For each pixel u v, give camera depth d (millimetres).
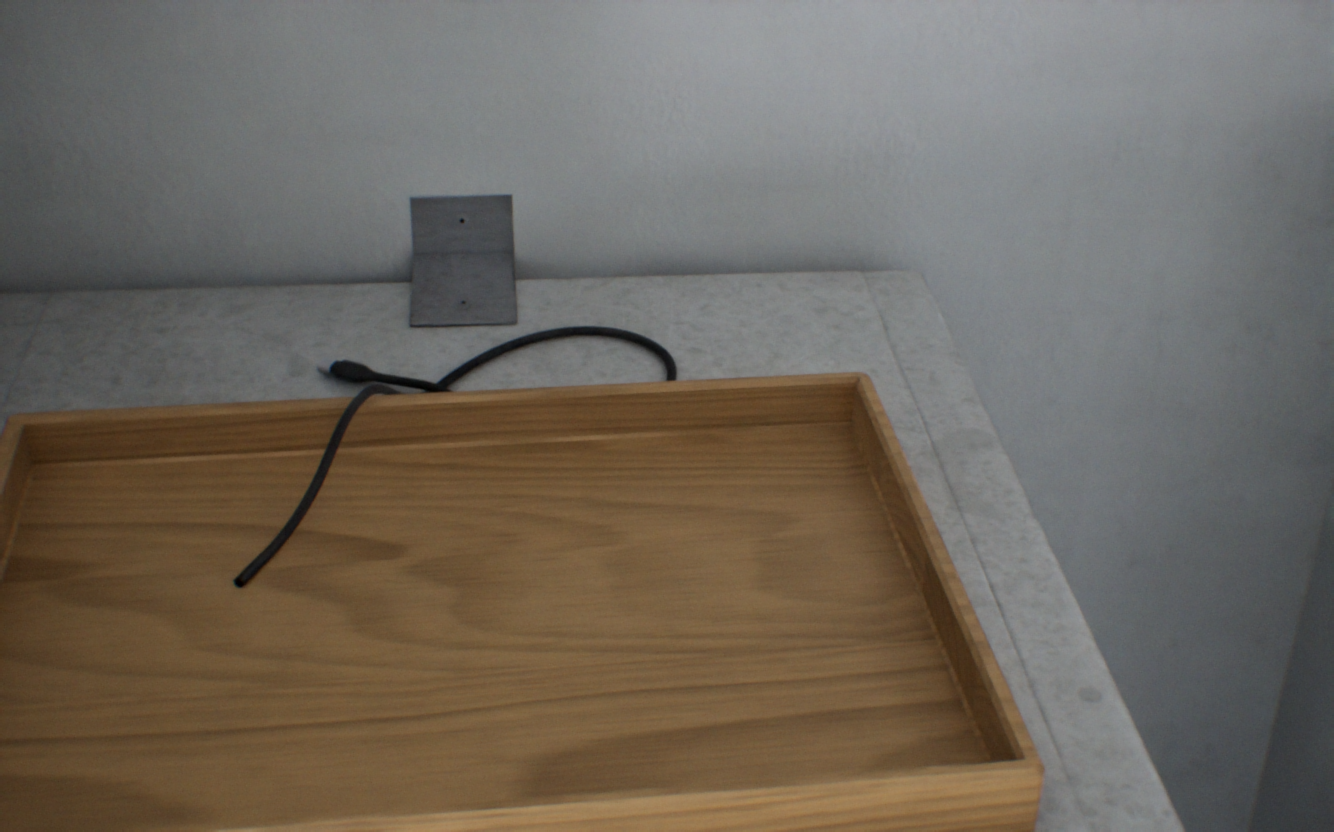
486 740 726
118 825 682
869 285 1090
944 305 1163
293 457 900
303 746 721
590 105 1070
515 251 1114
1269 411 1230
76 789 698
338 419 896
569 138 1079
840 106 1086
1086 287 1167
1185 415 1225
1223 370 1210
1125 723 756
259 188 1077
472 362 991
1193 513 1268
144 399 960
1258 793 1411
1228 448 1243
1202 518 1271
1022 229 1140
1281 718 1364
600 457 906
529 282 1083
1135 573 1291
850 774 675
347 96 1053
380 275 1113
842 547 845
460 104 1062
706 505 872
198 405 888
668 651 777
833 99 1083
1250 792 1414
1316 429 1242
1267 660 1345
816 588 817
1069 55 1083
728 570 827
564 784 706
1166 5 1073
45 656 765
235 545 836
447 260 1100
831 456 911
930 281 1153
